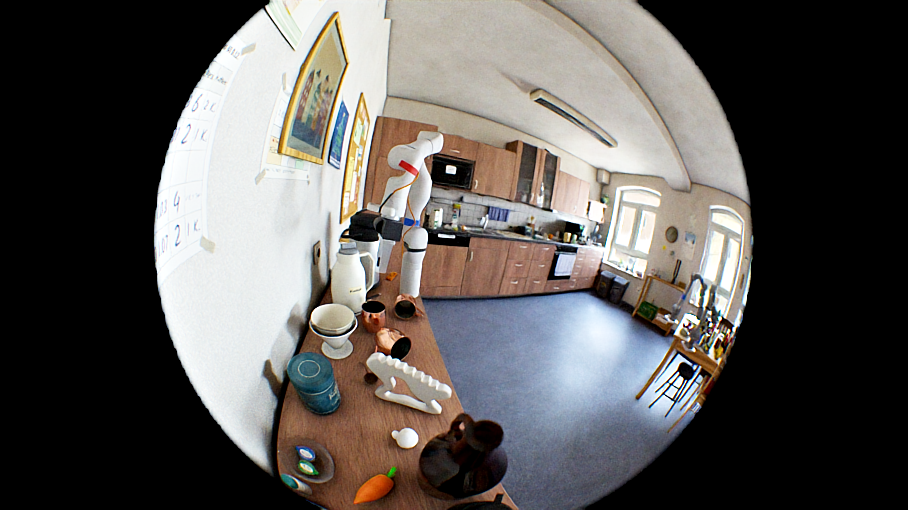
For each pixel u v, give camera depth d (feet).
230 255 0.657
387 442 0.892
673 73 1.287
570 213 10.760
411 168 1.822
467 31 2.709
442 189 9.384
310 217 2.025
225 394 0.275
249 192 0.806
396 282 3.479
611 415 2.908
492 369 5.147
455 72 5.336
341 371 1.429
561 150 10.884
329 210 2.818
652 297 8.267
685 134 3.037
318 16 0.614
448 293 8.647
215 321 0.443
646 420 2.067
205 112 0.202
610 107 3.892
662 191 7.966
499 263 9.053
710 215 4.705
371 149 6.383
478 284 8.990
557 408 3.630
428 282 8.242
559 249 9.985
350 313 1.761
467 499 0.480
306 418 0.823
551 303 9.892
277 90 0.749
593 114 5.603
